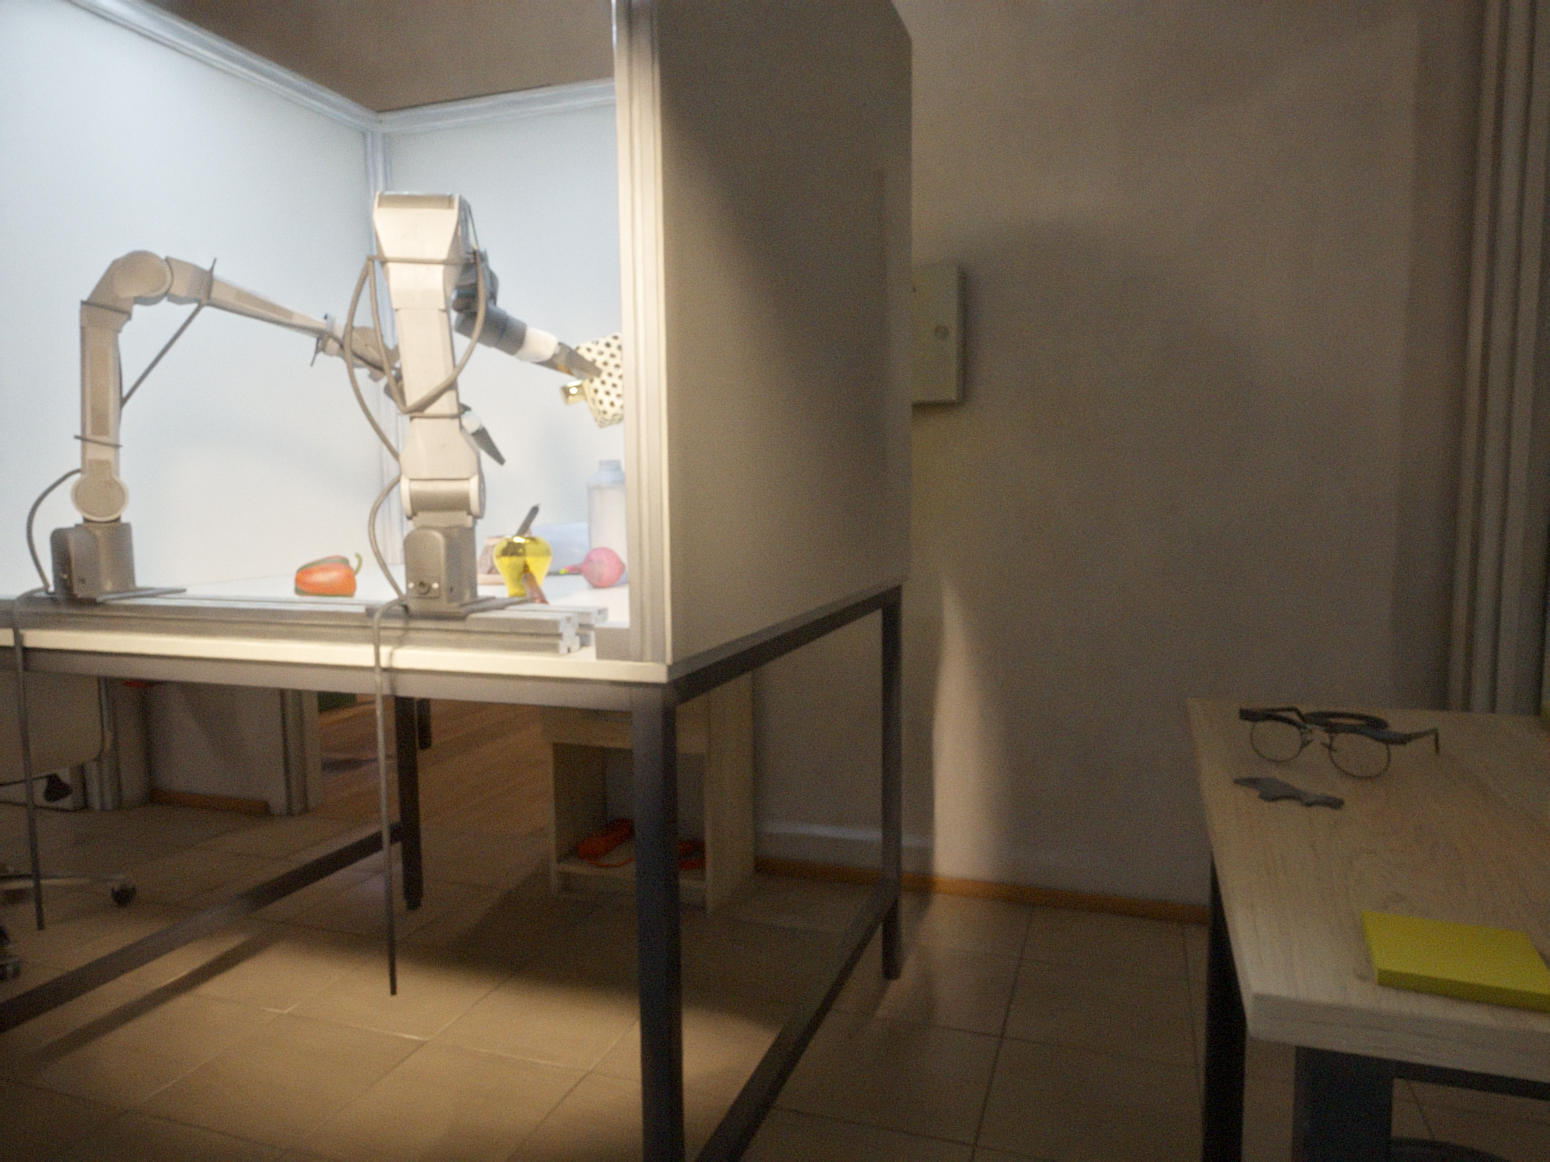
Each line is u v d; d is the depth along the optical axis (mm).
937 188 2426
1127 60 2270
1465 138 2085
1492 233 2002
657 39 961
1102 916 2431
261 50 3000
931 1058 1836
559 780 2596
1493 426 2005
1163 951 2245
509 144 2276
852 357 1623
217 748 3312
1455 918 589
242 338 2044
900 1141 1605
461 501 1139
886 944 2122
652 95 968
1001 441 2435
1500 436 2003
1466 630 2080
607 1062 1835
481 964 2217
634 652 1030
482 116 2248
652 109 969
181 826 3154
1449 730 1030
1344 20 2132
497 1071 1809
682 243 1021
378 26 2868
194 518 1950
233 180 2016
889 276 1845
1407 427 2166
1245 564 2291
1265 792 819
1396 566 2197
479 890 2627
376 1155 1583
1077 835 2466
